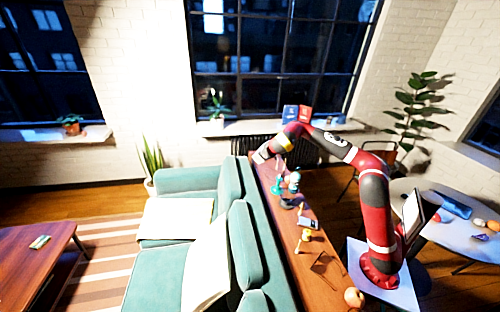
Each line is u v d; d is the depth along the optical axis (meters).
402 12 2.021
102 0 1.552
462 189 2.119
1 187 2.195
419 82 2.005
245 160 1.698
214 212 1.628
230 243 1.085
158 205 1.647
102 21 1.619
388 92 2.490
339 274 0.993
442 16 2.116
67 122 1.904
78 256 1.541
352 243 1.303
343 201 2.398
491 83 1.856
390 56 2.246
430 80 2.082
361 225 1.952
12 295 1.097
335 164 2.965
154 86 1.947
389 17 2.021
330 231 2.029
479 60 1.923
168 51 1.817
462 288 1.621
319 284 0.950
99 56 1.745
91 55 1.725
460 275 1.709
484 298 1.565
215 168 1.872
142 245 1.384
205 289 0.925
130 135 2.161
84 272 1.592
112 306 1.410
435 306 1.503
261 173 1.659
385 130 2.407
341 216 2.201
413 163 2.620
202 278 0.961
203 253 1.044
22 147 2.017
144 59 1.813
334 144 0.918
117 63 1.791
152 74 1.897
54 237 1.399
